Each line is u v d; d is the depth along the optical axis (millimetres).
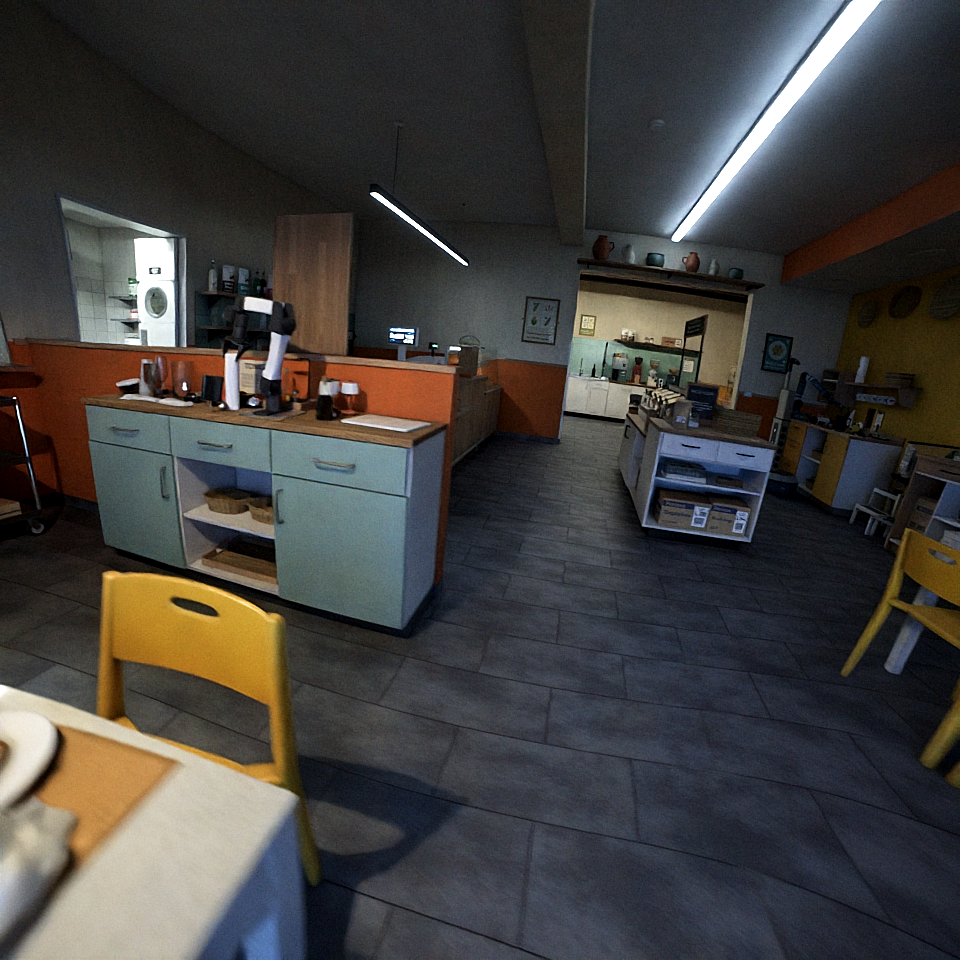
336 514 1748
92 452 1993
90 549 2240
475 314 6318
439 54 2326
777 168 3107
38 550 2158
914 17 1912
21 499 2565
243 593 2062
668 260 5570
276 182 4357
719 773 1291
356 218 6133
